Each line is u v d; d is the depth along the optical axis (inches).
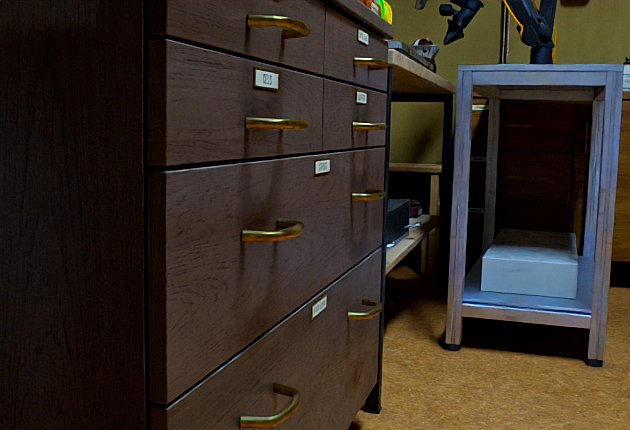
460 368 75.32
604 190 74.23
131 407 24.40
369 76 50.68
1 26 24.37
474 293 83.48
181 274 24.63
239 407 30.39
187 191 24.73
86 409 24.95
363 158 50.24
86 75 23.59
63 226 24.45
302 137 36.74
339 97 43.24
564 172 112.61
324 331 42.83
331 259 43.48
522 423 61.26
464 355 79.70
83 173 24.00
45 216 24.62
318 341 41.68
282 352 35.50
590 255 109.18
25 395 25.67
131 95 23.19
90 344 24.62
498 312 79.08
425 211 136.12
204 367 26.81
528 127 113.48
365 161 50.90
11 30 24.27
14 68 24.39
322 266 41.64
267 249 32.68
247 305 30.68
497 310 79.10
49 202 24.51
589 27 124.56
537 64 75.16
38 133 24.36
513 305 79.18
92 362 24.67
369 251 53.81
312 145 38.48
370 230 53.75
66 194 24.28
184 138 24.30
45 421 25.53
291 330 36.70
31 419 25.70
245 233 29.50
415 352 80.47
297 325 37.64
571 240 98.65
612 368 75.95
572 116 111.42
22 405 25.76
